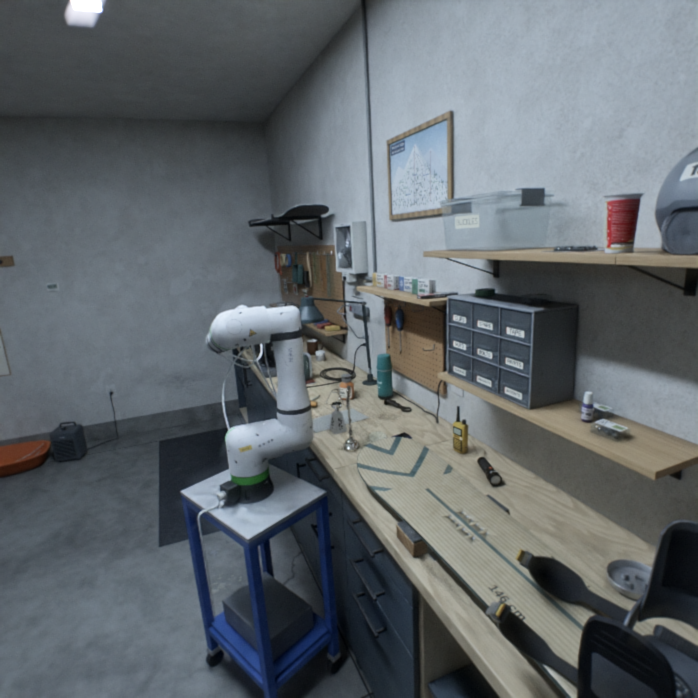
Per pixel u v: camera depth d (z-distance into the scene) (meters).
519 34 1.261
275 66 2.798
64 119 3.535
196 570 1.707
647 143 0.979
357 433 1.837
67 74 2.685
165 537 2.668
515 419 1.515
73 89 2.943
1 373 3.718
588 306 1.185
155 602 2.180
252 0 2.002
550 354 1.197
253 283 4.366
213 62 2.672
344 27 2.293
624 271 1.076
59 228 3.675
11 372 3.750
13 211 3.532
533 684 0.776
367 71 2.114
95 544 2.639
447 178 1.650
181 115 3.722
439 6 1.569
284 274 4.083
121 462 3.660
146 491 3.200
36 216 3.597
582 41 1.085
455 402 1.840
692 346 0.953
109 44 2.333
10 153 3.448
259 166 4.167
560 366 1.220
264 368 2.843
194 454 3.724
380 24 1.959
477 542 1.069
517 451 1.528
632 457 0.931
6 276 3.602
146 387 4.187
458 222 1.301
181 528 2.747
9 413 3.804
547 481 1.415
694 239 0.721
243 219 4.210
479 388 1.397
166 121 3.808
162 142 3.830
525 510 1.270
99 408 4.070
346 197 2.583
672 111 0.920
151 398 4.224
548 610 0.862
